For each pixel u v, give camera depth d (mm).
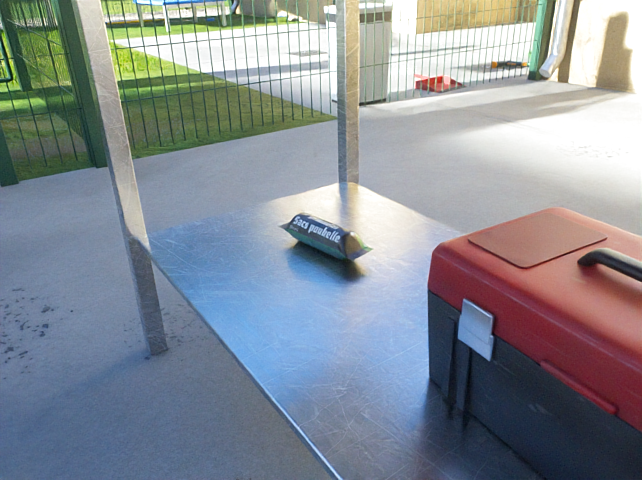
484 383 580
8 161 2082
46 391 1073
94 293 1390
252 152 2398
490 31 5925
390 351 723
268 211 1148
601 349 444
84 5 865
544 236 602
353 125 1228
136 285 1085
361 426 608
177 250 1002
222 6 7349
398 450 577
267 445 932
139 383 1083
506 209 1769
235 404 1021
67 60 2146
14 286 1434
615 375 437
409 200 1862
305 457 907
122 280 1443
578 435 486
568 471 510
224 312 817
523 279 527
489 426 595
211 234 1057
